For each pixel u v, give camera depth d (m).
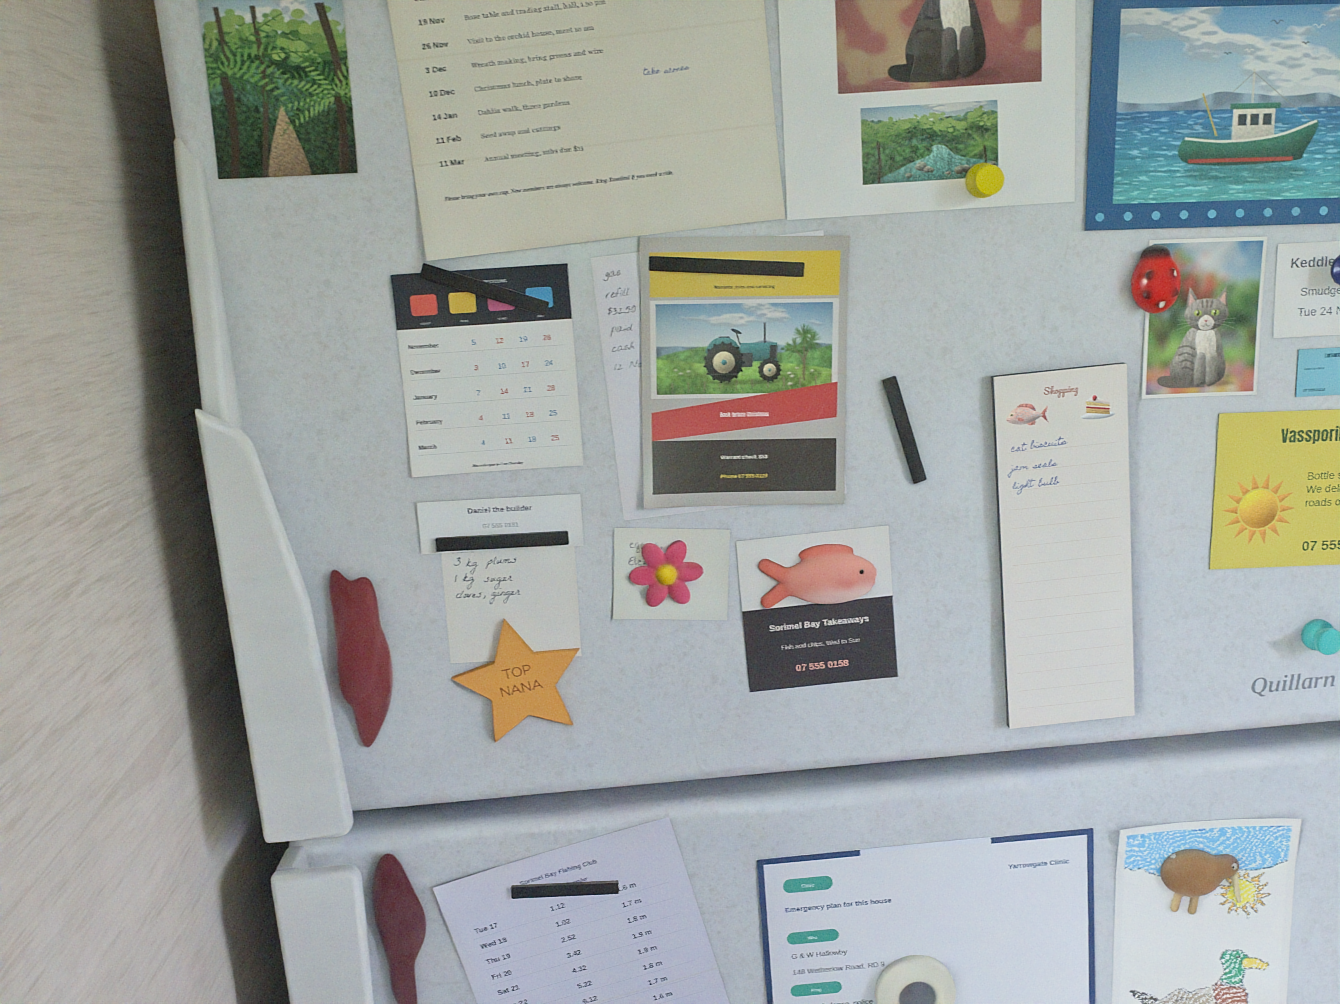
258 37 0.697
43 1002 0.569
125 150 0.752
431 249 0.722
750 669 0.784
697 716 0.790
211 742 0.809
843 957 0.828
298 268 0.724
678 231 0.728
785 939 0.823
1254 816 0.819
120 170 0.742
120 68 0.756
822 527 0.768
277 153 0.710
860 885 0.818
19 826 0.561
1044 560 0.772
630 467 0.755
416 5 0.697
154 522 0.747
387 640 0.772
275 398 0.739
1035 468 0.760
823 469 0.759
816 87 0.714
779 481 0.760
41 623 0.598
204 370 0.714
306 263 0.724
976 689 0.794
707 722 0.791
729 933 0.822
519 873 0.806
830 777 0.824
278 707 0.740
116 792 0.663
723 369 0.744
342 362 0.736
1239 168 0.732
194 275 0.712
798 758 0.799
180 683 0.765
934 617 0.783
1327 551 0.783
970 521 0.771
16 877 0.555
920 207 0.730
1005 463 0.758
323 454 0.747
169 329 0.799
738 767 0.799
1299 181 0.735
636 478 0.757
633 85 0.711
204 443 0.707
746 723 0.792
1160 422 0.763
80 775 0.624
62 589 0.622
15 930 0.550
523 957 0.819
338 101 0.706
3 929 0.540
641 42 0.706
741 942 0.823
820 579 0.765
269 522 0.718
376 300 0.730
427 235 0.721
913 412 0.756
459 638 0.773
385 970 0.818
